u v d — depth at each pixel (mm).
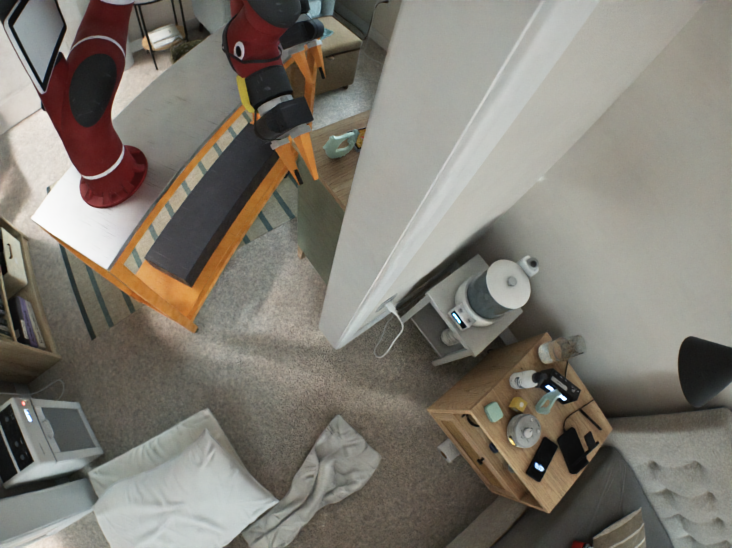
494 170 525
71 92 455
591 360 1257
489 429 1002
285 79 546
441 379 1571
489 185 605
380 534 1266
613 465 1102
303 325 1530
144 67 1892
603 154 818
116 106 1735
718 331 724
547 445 1008
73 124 500
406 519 1310
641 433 1013
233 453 1211
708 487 788
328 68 1819
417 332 1629
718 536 765
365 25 2372
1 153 1439
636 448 1065
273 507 1222
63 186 715
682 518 972
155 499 877
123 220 726
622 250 920
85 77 451
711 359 532
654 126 652
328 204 978
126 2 482
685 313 809
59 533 915
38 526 621
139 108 848
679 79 532
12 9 233
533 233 1203
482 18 215
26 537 548
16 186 1407
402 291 1260
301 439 1355
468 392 1202
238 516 985
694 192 643
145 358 1322
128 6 498
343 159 913
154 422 1238
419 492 1365
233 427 1312
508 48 216
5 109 1362
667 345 911
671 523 1015
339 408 1434
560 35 200
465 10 221
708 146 555
